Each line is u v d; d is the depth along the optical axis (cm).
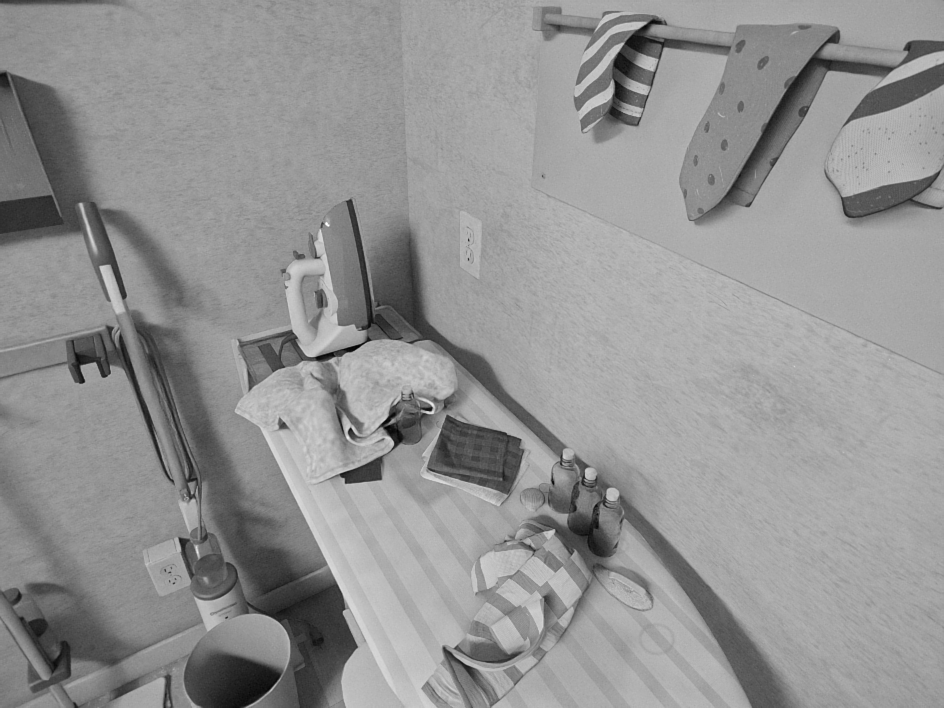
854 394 57.1
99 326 107.2
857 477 59.2
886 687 63.0
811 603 68.2
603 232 80.3
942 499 53.0
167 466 128.7
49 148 91.7
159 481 129.4
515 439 95.2
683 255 68.6
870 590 61.4
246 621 134.8
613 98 64.1
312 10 102.0
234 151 106.0
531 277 97.7
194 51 95.8
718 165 55.8
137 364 106.5
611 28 62.4
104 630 140.3
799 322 59.9
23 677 134.5
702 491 78.0
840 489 61.1
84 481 120.2
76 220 98.1
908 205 47.9
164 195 103.3
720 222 63.2
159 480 129.2
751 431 68.6
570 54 74.9
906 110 42.0
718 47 57.9
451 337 130.0
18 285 98.1
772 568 71.6
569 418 99.7
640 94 66.5
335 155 116.0
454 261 119.0
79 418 113.7
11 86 82.1
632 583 71.5
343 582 74.4
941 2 42.6
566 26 74.1
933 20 43.3
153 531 134.6
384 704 97.7
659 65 64.2
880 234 50.3
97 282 104.2
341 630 163.6
